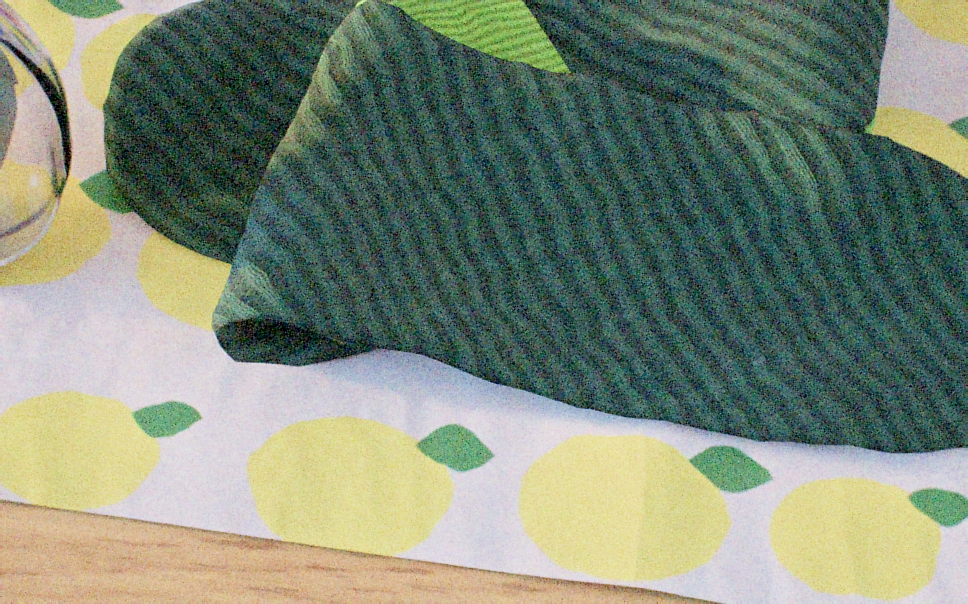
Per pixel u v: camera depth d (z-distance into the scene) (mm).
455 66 455
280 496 418
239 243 446
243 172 456
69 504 414
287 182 433
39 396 427
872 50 470
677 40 473
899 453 428
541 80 455
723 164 455
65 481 417
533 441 429
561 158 450
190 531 414
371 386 433
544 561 414
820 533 422
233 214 450
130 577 407
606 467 426
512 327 436
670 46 472
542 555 415
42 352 432
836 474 429
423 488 421
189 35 462
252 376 432
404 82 452
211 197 452
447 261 439
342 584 410
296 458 423
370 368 435
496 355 429
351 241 428
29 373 429
